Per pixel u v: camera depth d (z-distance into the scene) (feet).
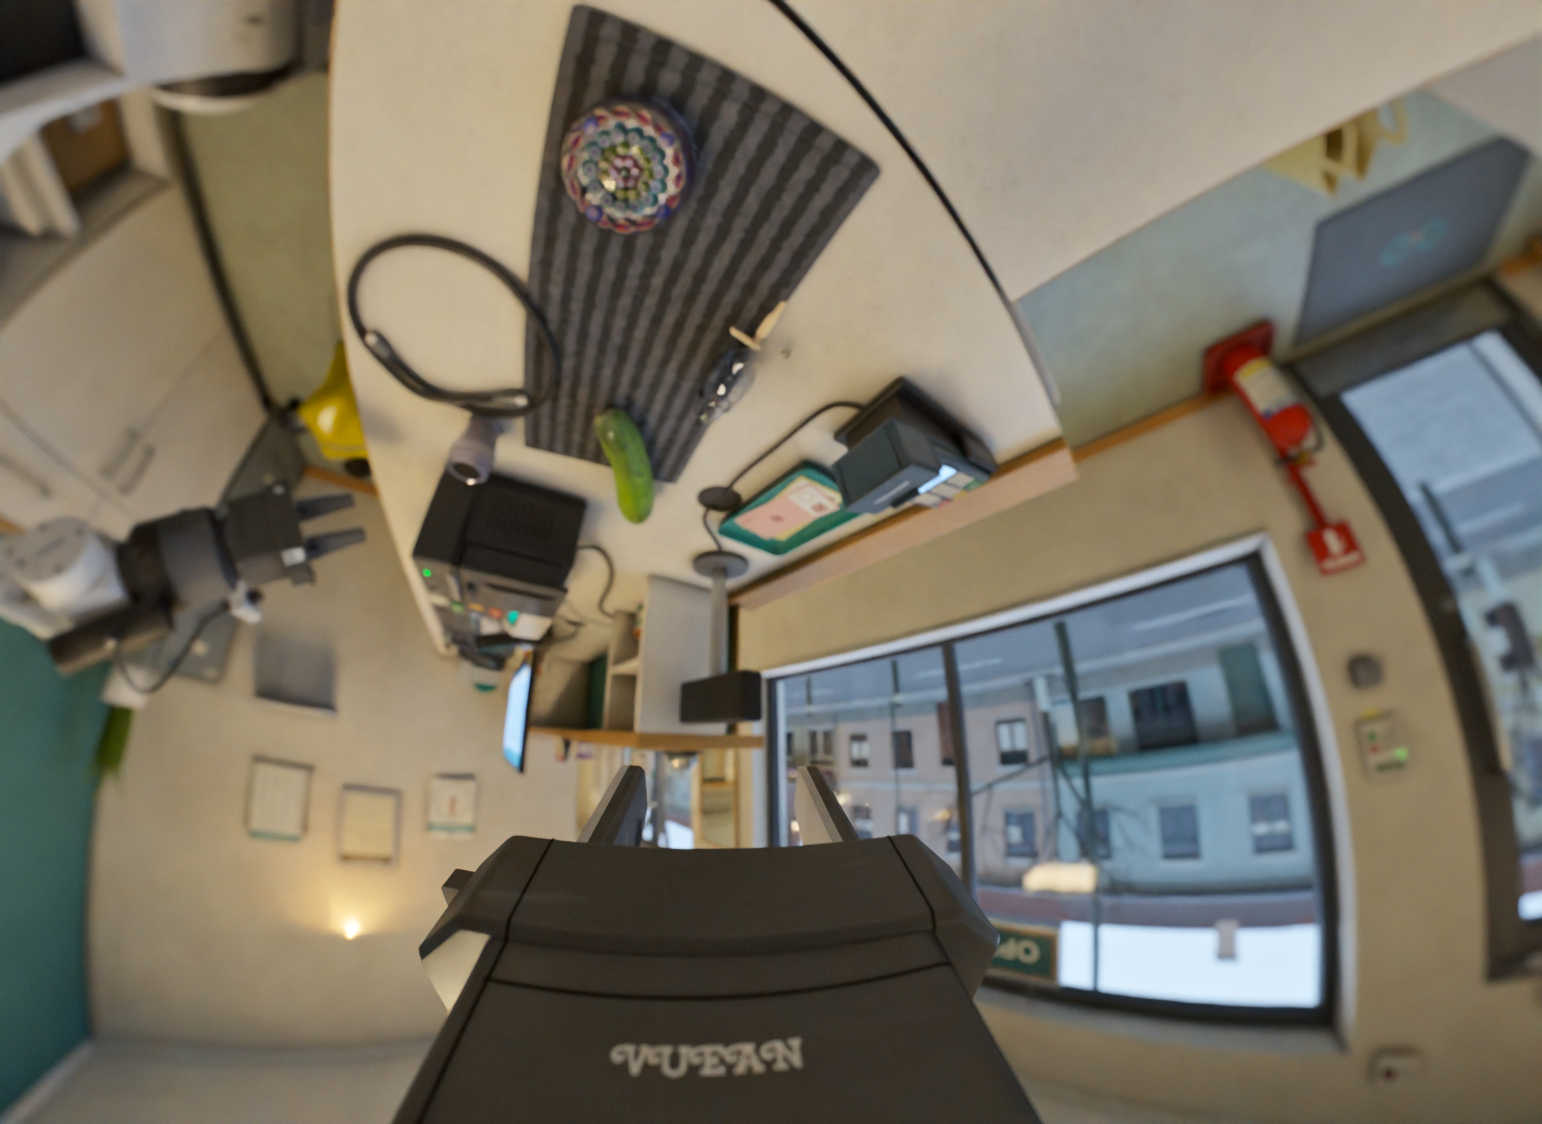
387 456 1.146
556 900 0.172
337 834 3.180
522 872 0.186
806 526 1.833
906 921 0.177
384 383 0.853
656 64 0.345
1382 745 1.392
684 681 2.271
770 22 0.302
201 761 2.202
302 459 3.659
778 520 1.765
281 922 2.273
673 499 1.611
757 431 1.253
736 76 0.374
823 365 1.001
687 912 0.180
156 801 1.644
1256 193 1.222
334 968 2.478
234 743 2.571
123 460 0.958
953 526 1.732
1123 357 3.023
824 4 0.275
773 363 0.995
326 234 1.555
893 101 0.409
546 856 0.204
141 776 1.579
